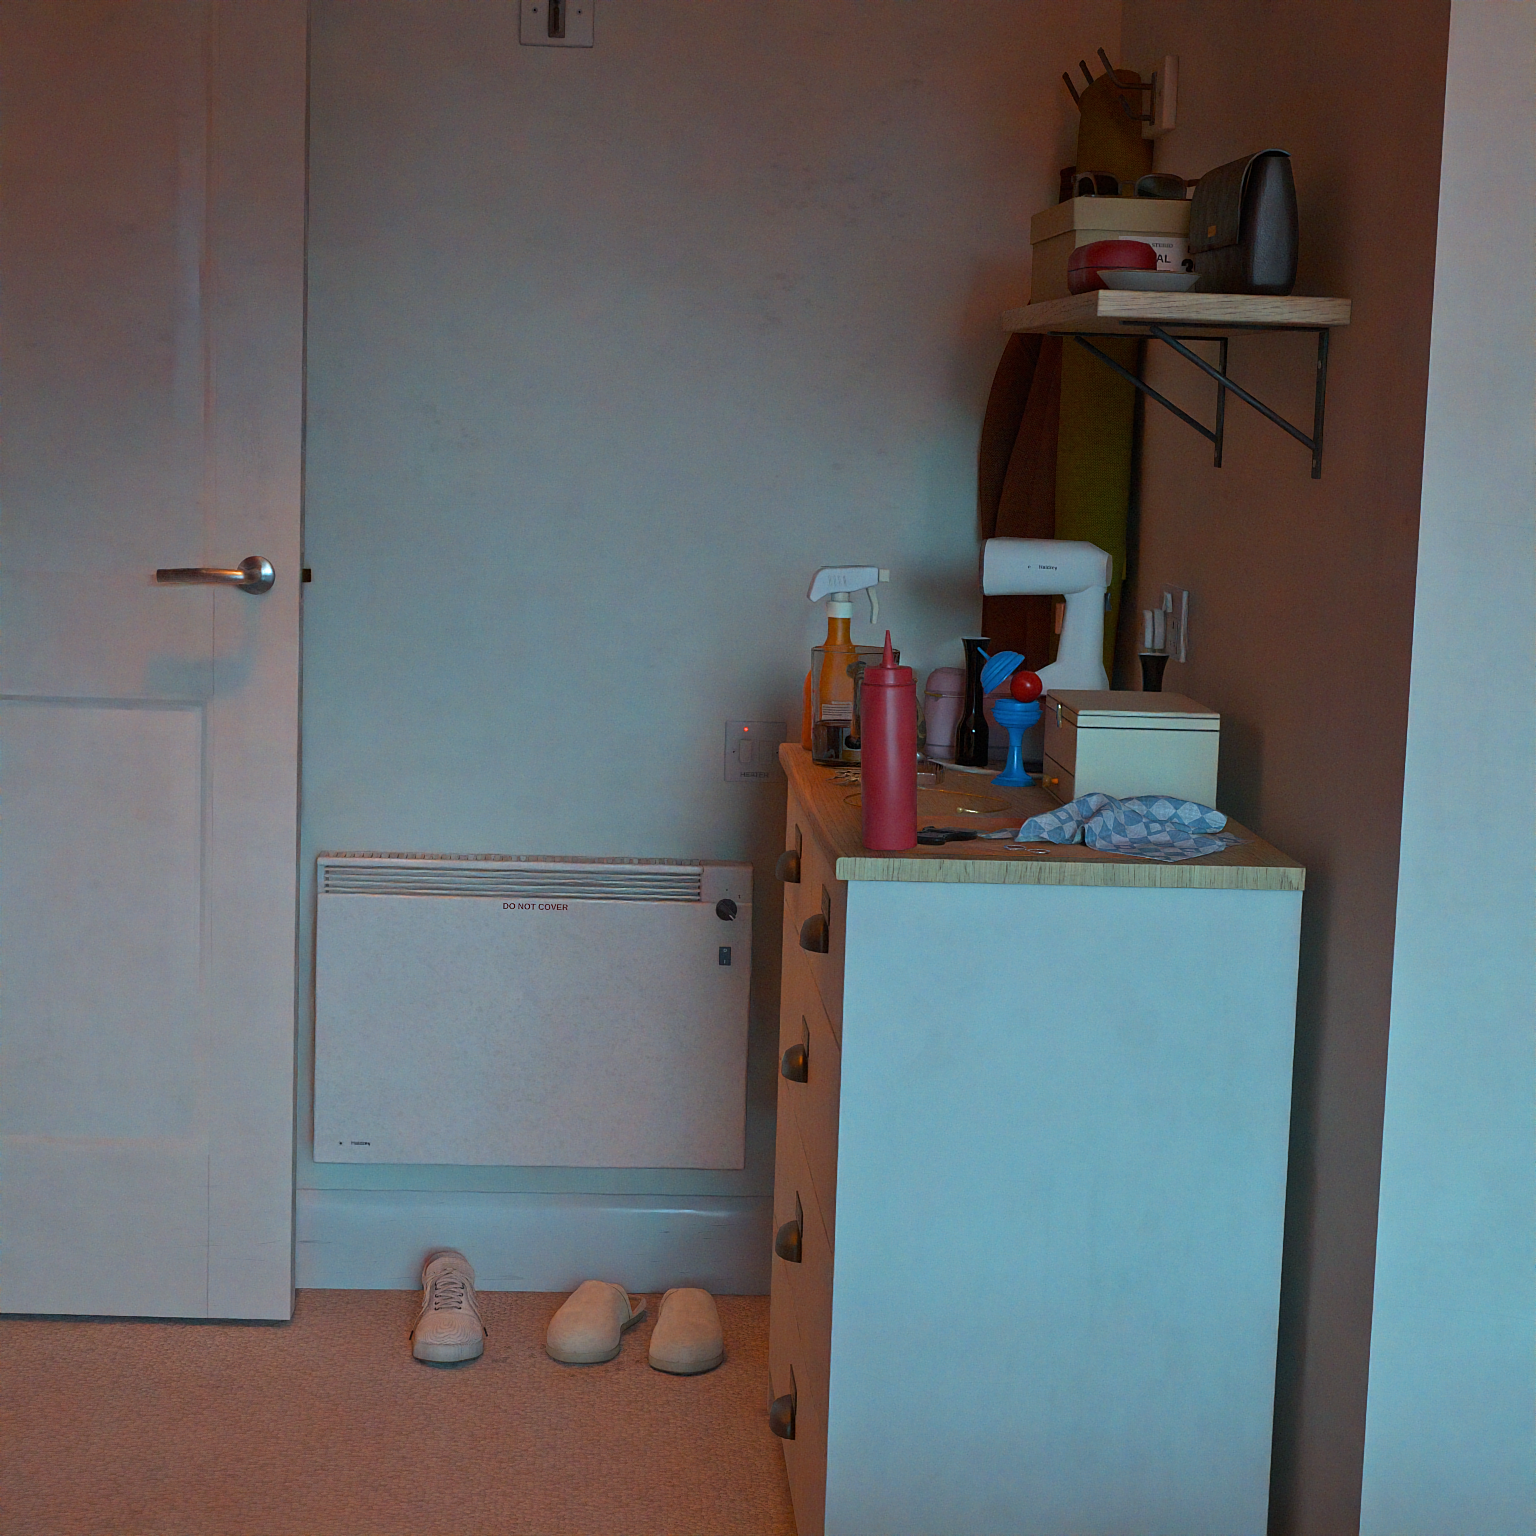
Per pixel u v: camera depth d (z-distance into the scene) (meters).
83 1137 3.929
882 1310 2.777
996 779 3.275
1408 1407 2.575
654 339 4.019
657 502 4.047
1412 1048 2.534
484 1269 4.152
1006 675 3.297
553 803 4.092
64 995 3.899
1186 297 2.706
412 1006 4.026
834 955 2.849
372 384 4.006
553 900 4.019
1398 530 2.542
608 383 4.023
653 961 4.037
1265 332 3.031
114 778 3.864
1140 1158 2.772
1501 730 2.503
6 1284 3.944
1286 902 2.748
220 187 3.769
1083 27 3.998
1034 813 3.048
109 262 3.781
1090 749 3.033
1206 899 2.744
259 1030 3.908
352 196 3.973
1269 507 3.037
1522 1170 2.553
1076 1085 2.759
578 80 3.970
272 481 3.817
